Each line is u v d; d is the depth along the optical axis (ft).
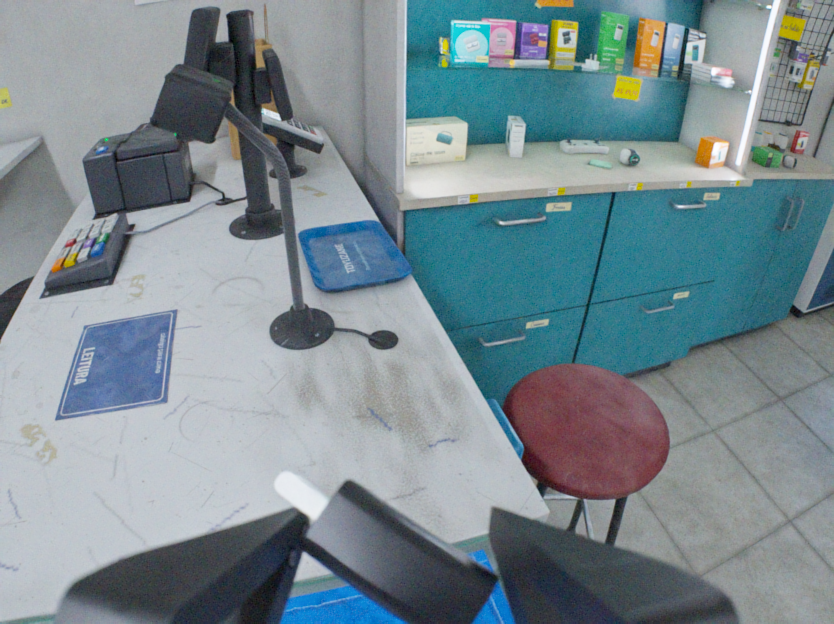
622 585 0.238
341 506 0.383
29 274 4.143
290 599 1.050
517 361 5.066
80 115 3.560
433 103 4.461
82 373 1.653
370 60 3.838
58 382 1.612
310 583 1.121
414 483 1.348
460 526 1.238
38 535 1.111
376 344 1.822
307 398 1.607
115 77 3.498
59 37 3.142
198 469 1.357
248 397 1.602
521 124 4.351
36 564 1.042
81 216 2.818
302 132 3.054
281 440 1.461
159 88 3.686
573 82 4.705
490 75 4.446
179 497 1.273
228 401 1.584
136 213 2.810
